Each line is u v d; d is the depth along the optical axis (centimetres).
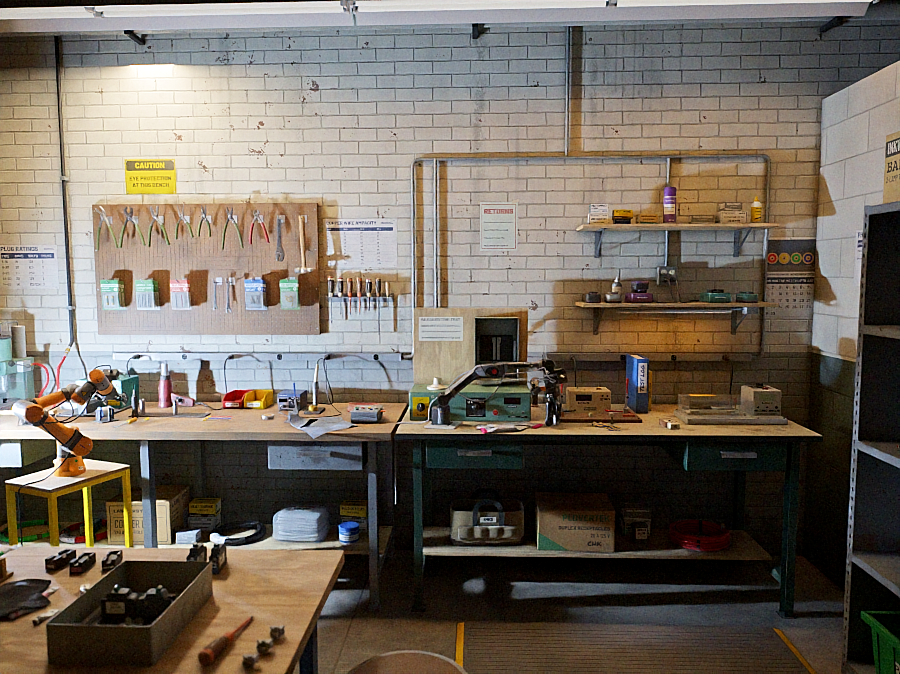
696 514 402.4
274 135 393.7
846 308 354.0
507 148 388.7
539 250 392.9
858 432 269.9
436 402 350.6
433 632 316.8
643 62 381.3
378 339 401.5
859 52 375.9
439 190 392.4
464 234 394.0
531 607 340.3
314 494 411.4
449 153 390.3
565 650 298.6
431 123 389.3
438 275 396.7
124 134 397.4
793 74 378.4
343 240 397.2
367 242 396.7
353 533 370.1
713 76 380.4
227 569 192.5
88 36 393.4
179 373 408.5
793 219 385.3
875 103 328.3
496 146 388.8
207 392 408.8
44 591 179.4
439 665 180.1
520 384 373.0
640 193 387.7
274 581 184.8
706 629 316.1
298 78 390.3
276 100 391.9
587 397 366.0
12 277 407.7
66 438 294.0
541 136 387.3
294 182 395.6
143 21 338.0
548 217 391.1
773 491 399.2
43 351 411.0
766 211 383.6
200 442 399.3
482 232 393.4
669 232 388.9
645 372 366.4
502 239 393.2
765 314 388.6
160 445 412.9
